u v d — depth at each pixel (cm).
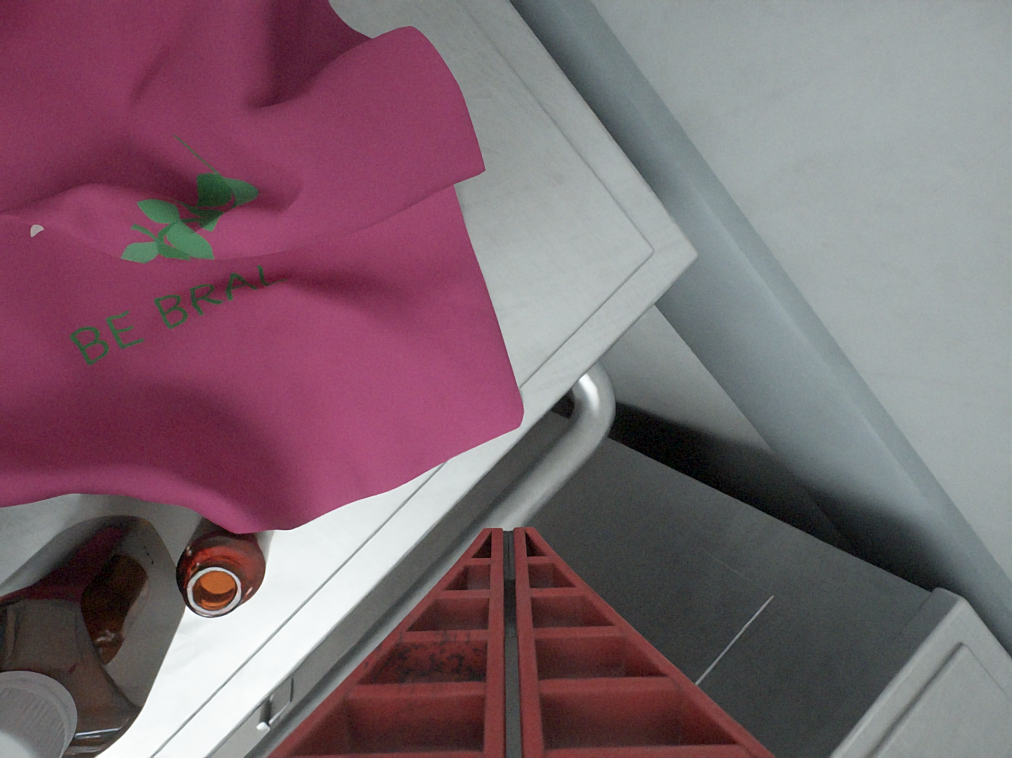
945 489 44.3
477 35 27.6
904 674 39.1
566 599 10.2
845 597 45.9
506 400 29.1
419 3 26.8
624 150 38.2
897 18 22.6
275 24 20.3
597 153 30.1
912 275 31.3
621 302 31.2
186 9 21.1
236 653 27.5
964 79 22.4
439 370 27.1
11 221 20.4
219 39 18.4
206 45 18.5
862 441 43.3
